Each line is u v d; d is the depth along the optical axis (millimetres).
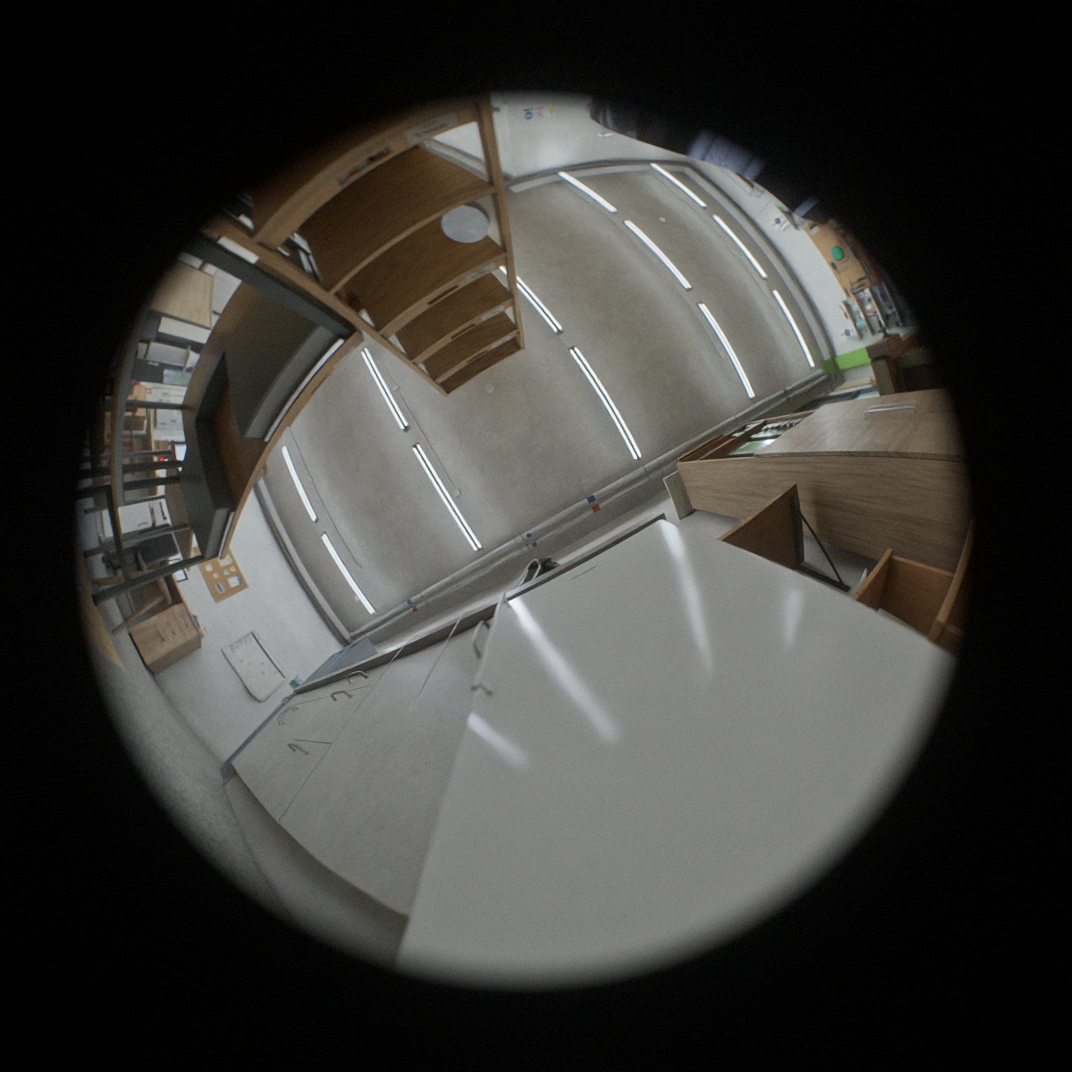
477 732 274
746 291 1583
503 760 214
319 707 691
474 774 206
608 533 2487
